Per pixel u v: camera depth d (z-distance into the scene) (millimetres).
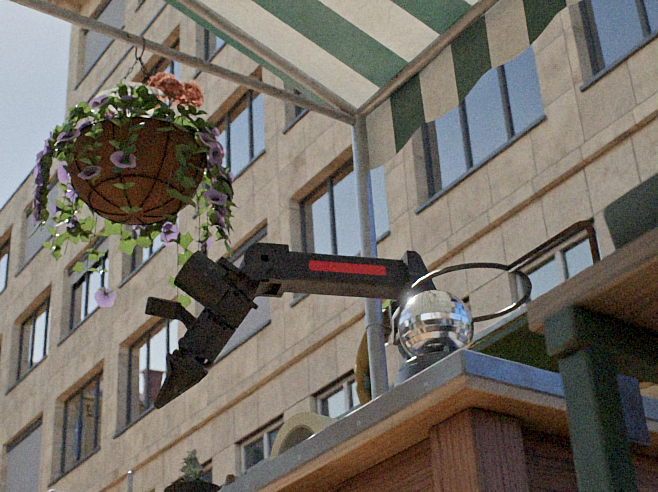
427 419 1037
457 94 2739
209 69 2783
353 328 16099
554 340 709
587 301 707
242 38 2893
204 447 18846
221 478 18145
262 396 17707
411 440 1081
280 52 2944
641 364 730
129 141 2331
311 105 2931
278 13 2847
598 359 699
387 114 2969
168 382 1702
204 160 2553
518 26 2611
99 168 2306
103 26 2641
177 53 2737
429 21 2776
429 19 2771
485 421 1015
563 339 702
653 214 704
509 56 2609
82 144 2436
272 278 1740
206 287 1709
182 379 1700
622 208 726
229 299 1708
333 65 2942
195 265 1716
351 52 2897
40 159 2491
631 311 722
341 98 3000
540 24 2546
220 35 2940
